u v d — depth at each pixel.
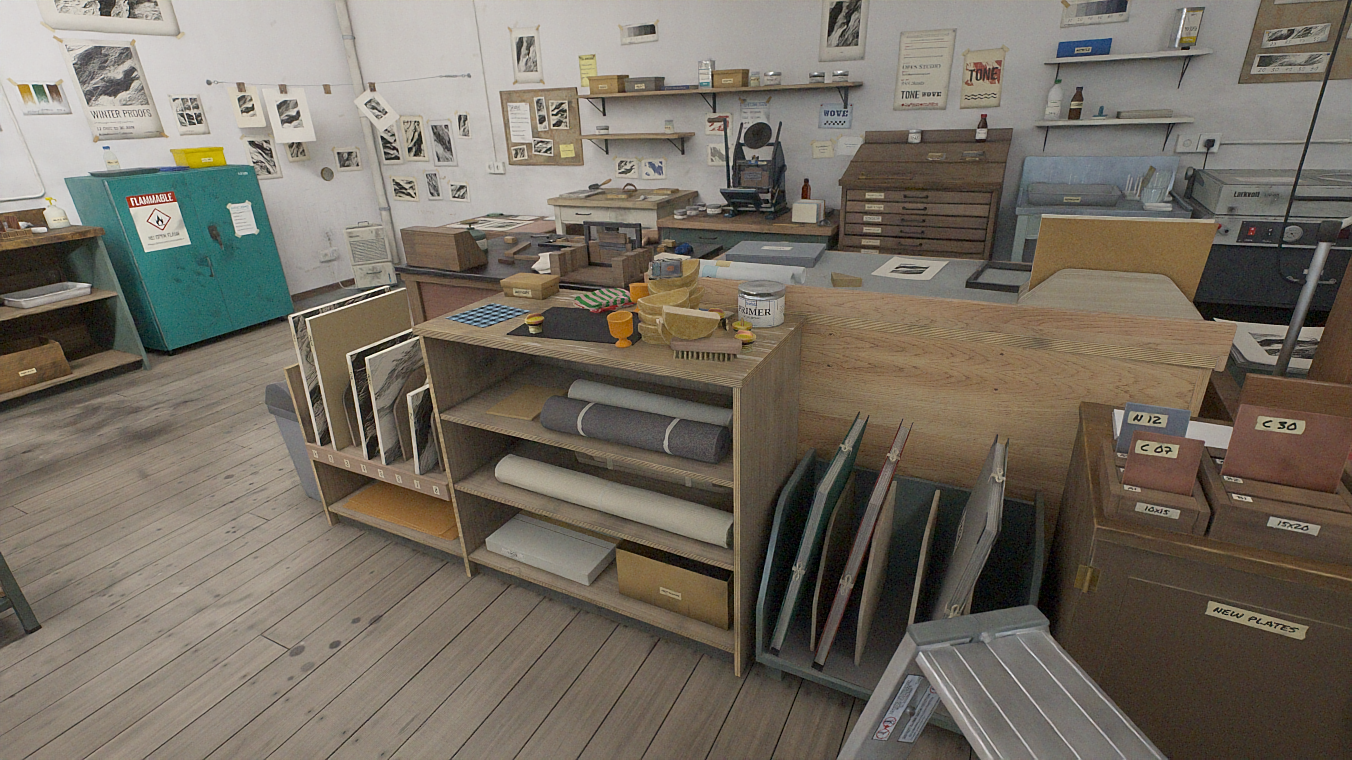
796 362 1.851
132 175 4.145
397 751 1.645
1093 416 1.519
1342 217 2.743
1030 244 3.905
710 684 1.792
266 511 2.662
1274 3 3.081
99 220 4.144
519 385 2.173
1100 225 1.538
